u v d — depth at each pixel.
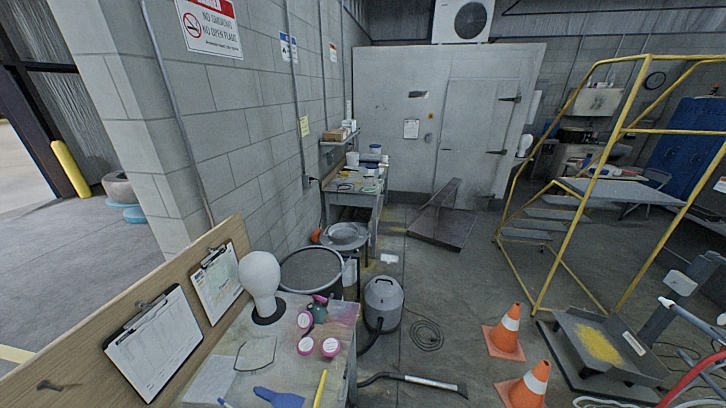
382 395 1.612
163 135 0.892
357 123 3.838
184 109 0.966
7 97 3.676
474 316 2.176
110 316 0.633
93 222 3.638
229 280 1.054
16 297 2.338
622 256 2.970
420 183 4.081
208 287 0.940
